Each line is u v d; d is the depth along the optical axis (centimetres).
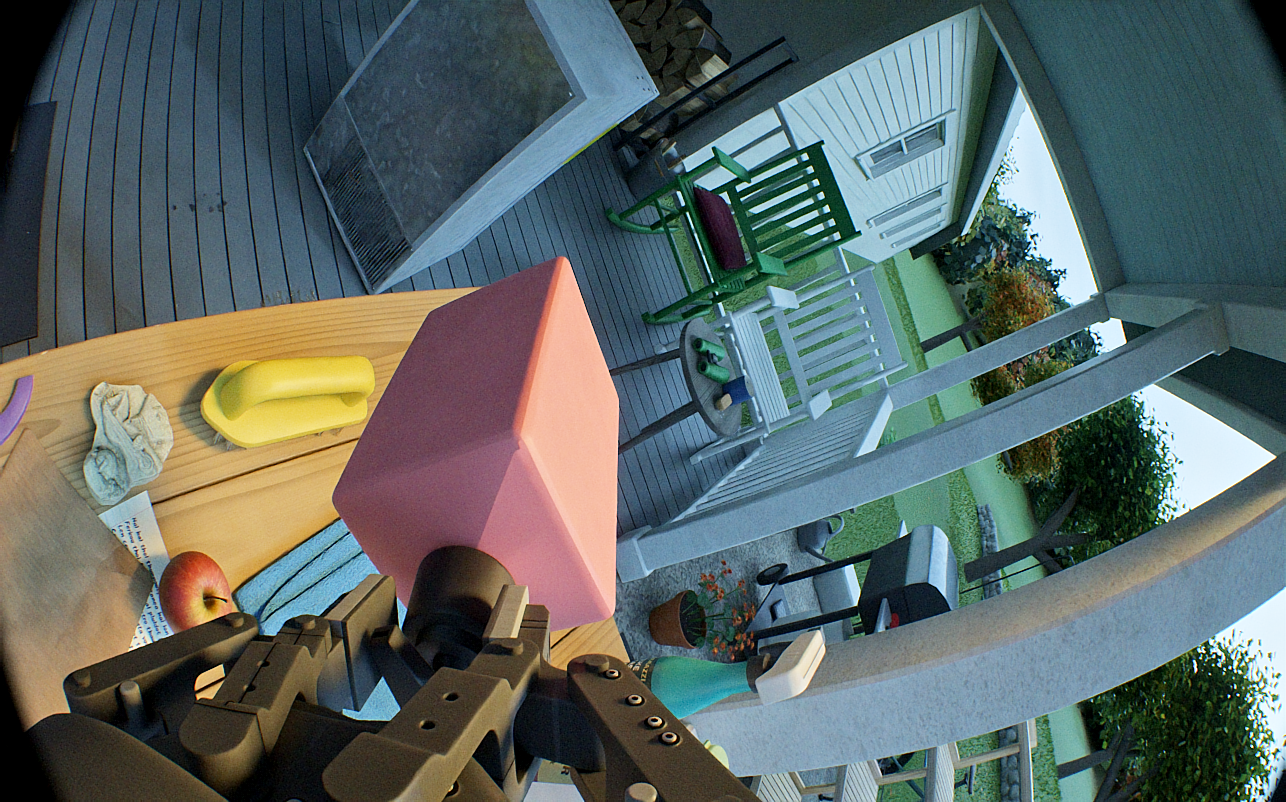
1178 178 122.5
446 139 120.6
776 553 336.3
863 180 549.7
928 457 153.9
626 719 9.2
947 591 210.6
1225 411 129.1
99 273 76.7
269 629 33.5
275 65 130.5
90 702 5.2
